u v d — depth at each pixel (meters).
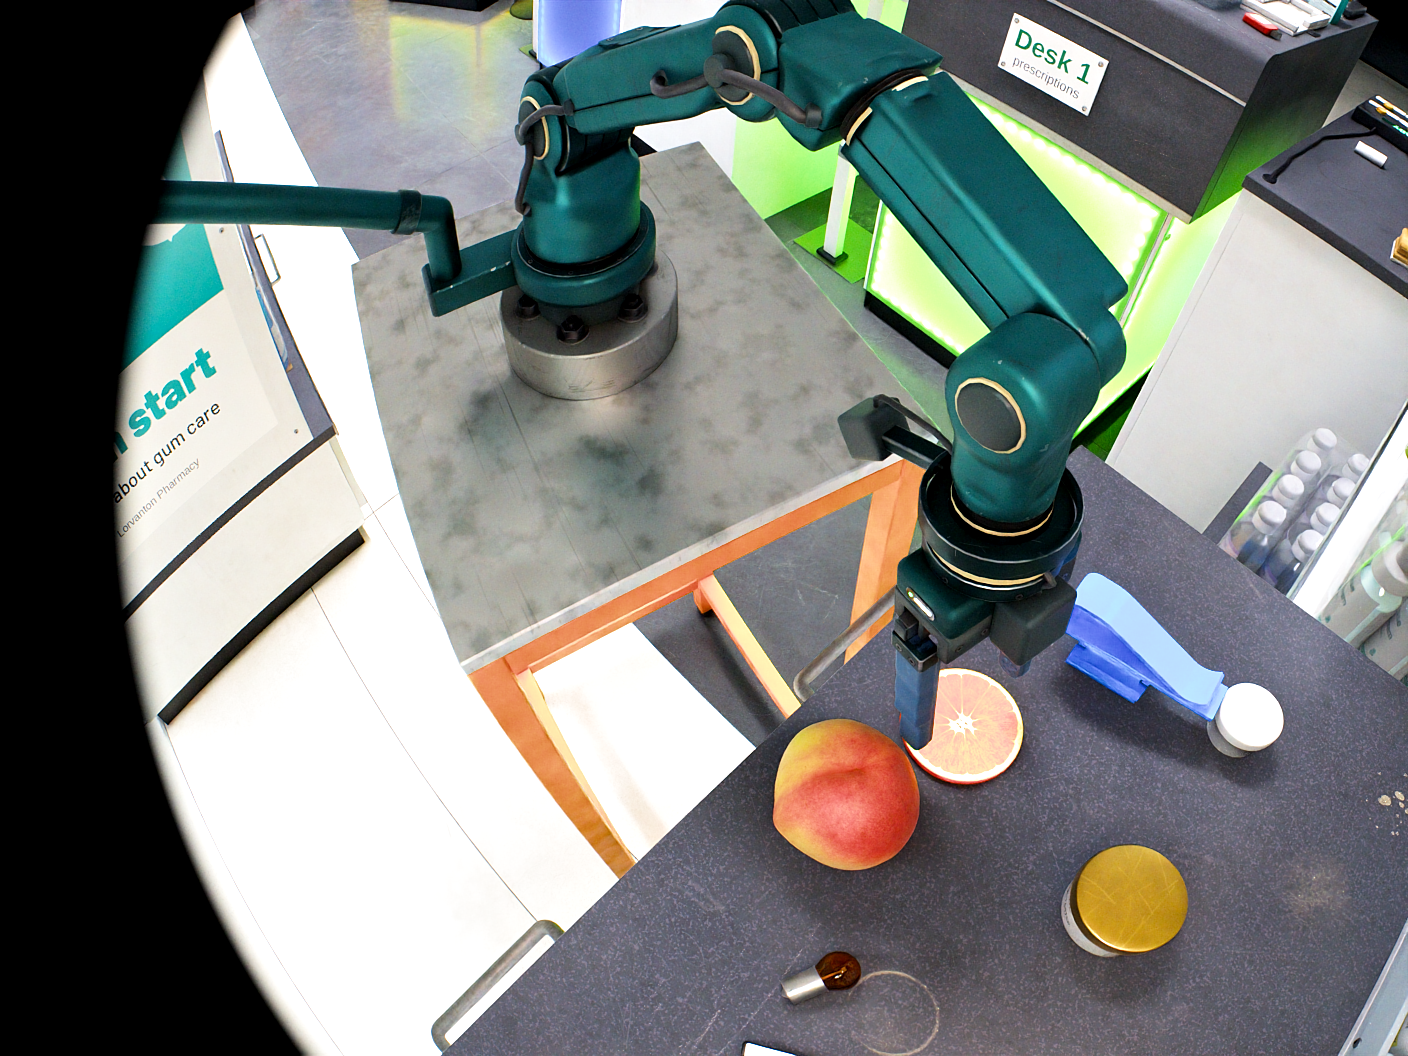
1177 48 1.277
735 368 0.642
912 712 0.443
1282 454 1.576
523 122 0.420
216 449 0.809
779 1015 0.391
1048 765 0.539
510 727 0.514
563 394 0.567
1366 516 0.947
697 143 0.799
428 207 0.441
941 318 1.918
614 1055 0.339
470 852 1.045
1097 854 0.466
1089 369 0.328
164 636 0.783
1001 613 0.393
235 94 1.789
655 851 0.423
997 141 0.350
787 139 2.008
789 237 2.128
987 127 0.350
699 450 0.587
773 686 1.295
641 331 0.576
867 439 0.405
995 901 0.474
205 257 0.654
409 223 0.429
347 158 1.804
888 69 0.325
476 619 0.453
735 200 0.760
